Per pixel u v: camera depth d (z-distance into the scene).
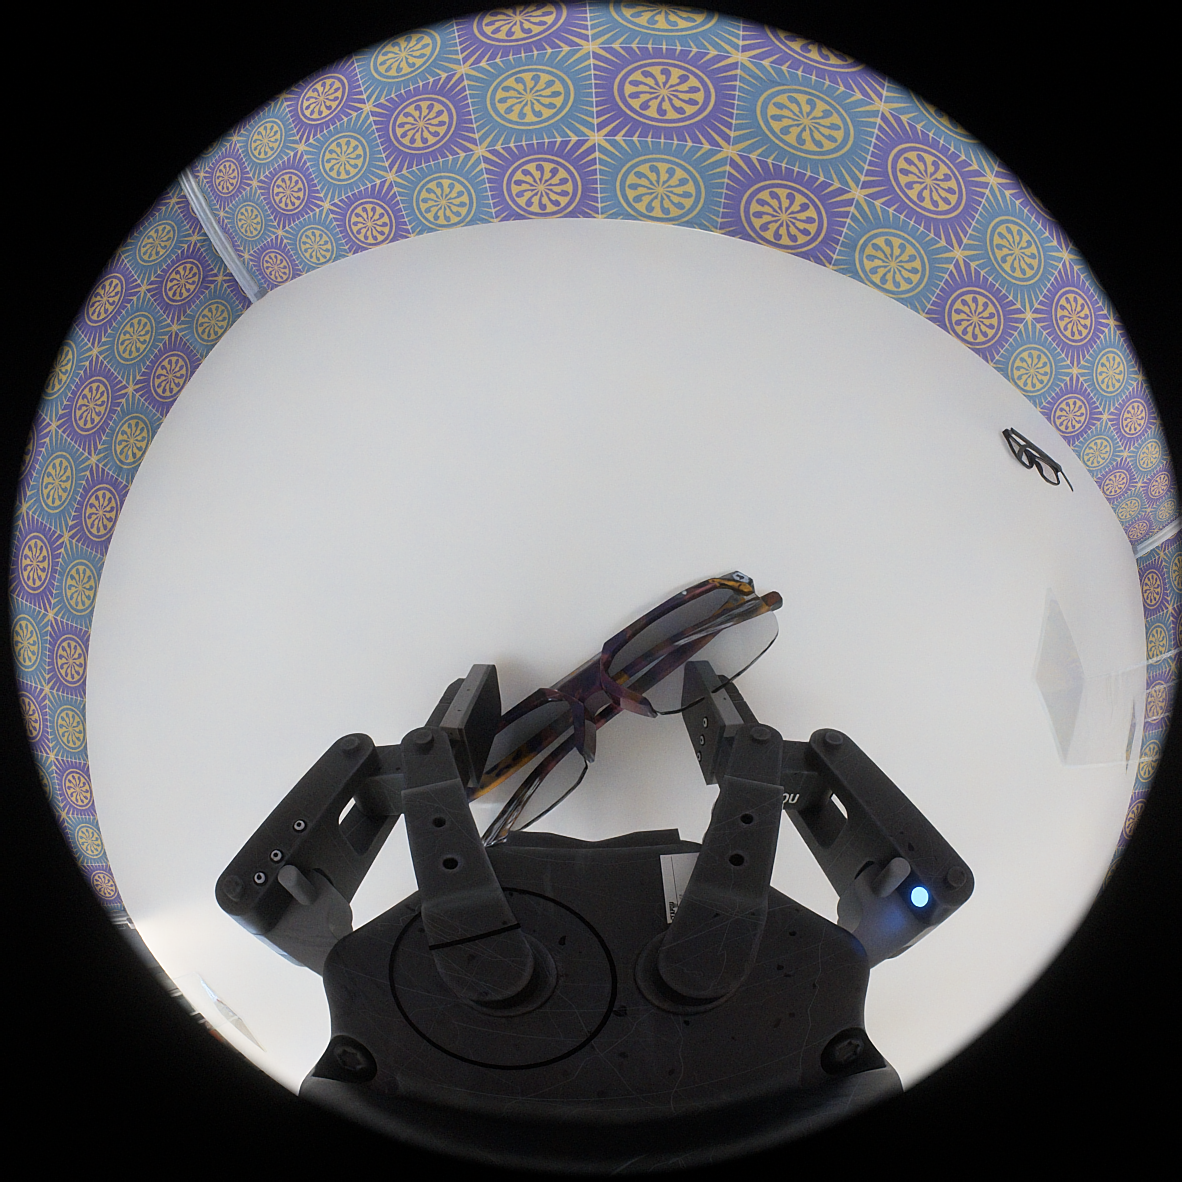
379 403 0.180
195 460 0.194
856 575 0.140
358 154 0.131
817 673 0.130
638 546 0.147
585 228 0.243
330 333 0.217
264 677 0.136
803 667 0.131
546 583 0.144
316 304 0.247
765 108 0.080
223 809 0.113
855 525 0.147
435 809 0.053
